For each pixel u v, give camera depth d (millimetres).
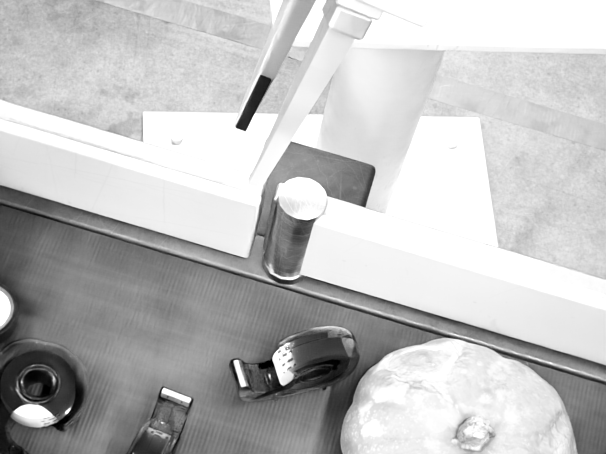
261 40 2278
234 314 1149
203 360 1126
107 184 1121
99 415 1093
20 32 2226
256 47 2270
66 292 1140
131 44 2242
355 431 1036
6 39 2216
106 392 1103
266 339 1142
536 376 1068
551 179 2220
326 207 1098
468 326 1176
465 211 2156
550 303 1099
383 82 1586
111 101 2185
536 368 1160
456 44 1335
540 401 1043
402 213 2140
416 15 635
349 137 1698
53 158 1109
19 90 2174
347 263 1128
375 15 634
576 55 2345
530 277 1089
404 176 2173
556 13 1367
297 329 1150
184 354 1127
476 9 1357
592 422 1143
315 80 656
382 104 1622
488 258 1095
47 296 1136
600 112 2295
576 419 1143
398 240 1090
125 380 1110
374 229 1095
